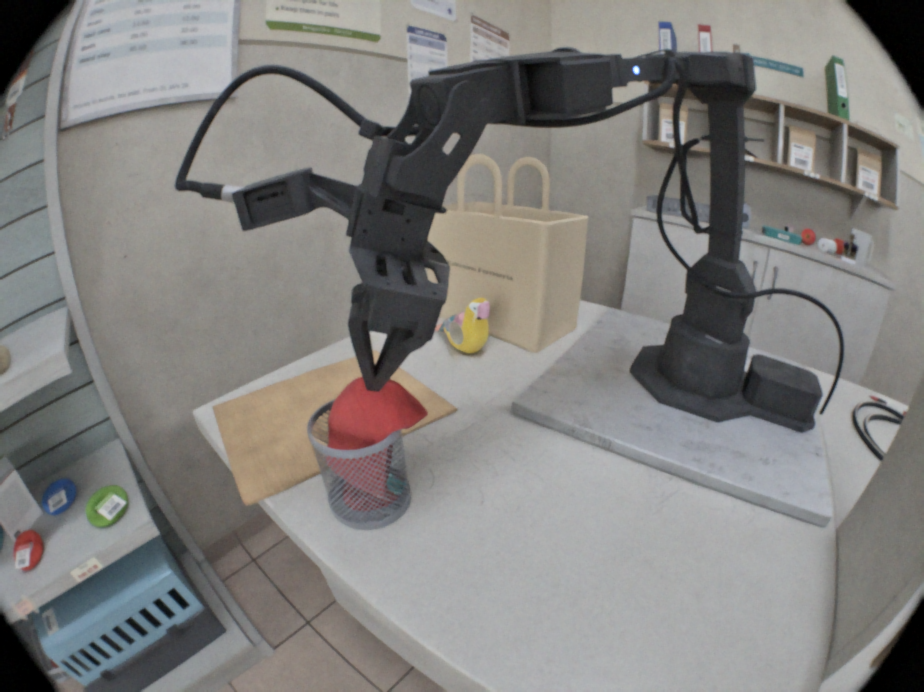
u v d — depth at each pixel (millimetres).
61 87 354
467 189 1525
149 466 793
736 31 1091
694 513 329
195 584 805
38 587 298
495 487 382
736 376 449
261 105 777
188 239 757
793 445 372
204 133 194
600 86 199
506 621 252
